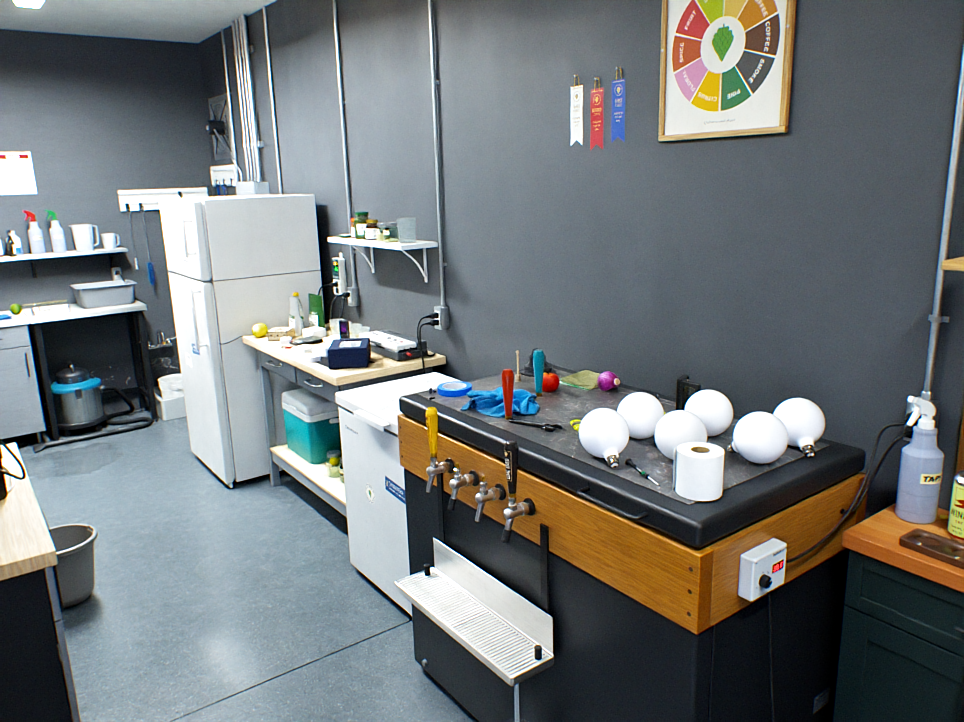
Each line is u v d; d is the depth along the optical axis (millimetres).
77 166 5459
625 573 1712
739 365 2262
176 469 4705
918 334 1828
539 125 2805
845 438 2025
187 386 4696
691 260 2342
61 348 5606
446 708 2513
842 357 1995
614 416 1830
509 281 3109
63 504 4238
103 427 5577
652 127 2380
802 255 2039
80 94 5390
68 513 4118
